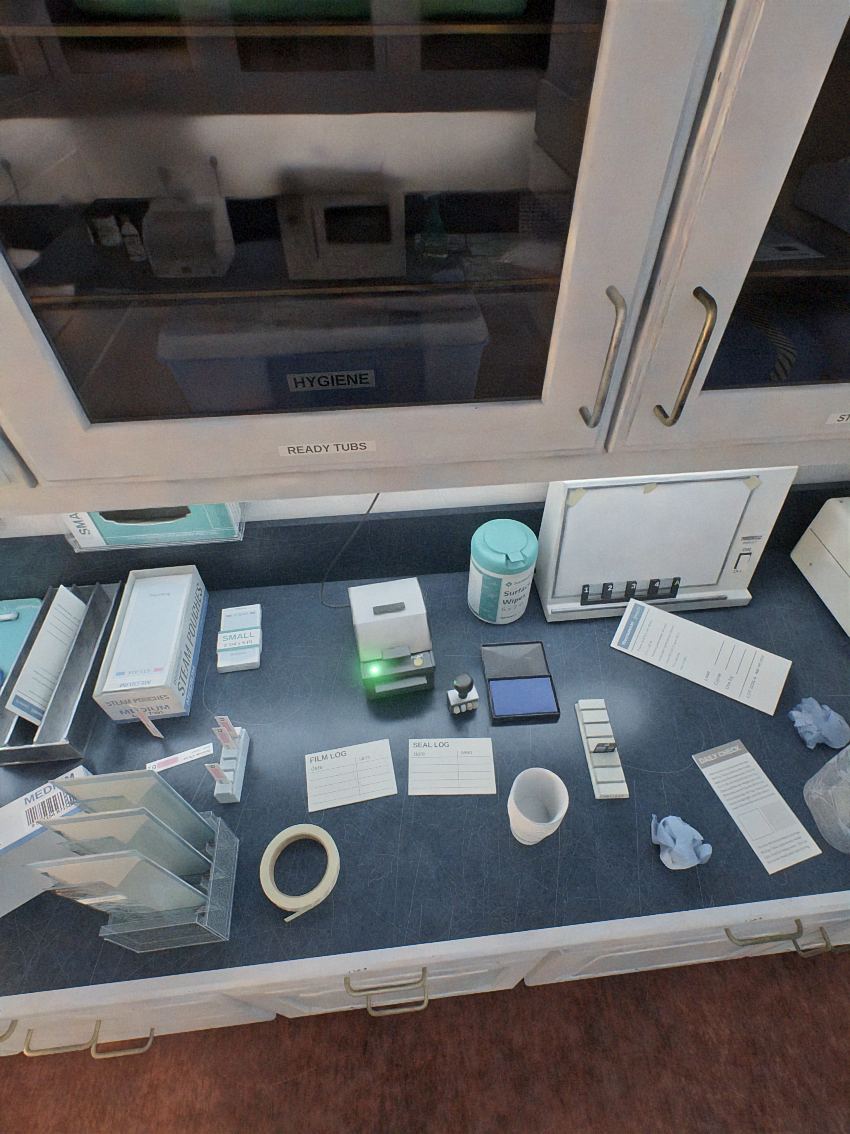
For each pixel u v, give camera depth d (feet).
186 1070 4.075
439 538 3.340
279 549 3.267
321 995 3.197
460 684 2.747
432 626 3.297
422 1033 4.220
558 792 2.322
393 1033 4.219
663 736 2.839
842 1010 4.322
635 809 2.596
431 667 2.835
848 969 4.497
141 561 3.222
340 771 2.703
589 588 3.236
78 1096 3.980
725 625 3.311
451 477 1.854
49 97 1.699
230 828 2.532
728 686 2.993
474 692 2.878
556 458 1.841
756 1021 4.275
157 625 3.004
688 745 2.807
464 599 3.436
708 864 2.440
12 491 1.713
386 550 3.368
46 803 2.201
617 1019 4.280
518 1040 4.195
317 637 3.241
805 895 2.361
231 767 2.595
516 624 3.309
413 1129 3.875
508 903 2.337
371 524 3.197
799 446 1.914
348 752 2.767
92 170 1.901
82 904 2.328
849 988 4.414
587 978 4.451
